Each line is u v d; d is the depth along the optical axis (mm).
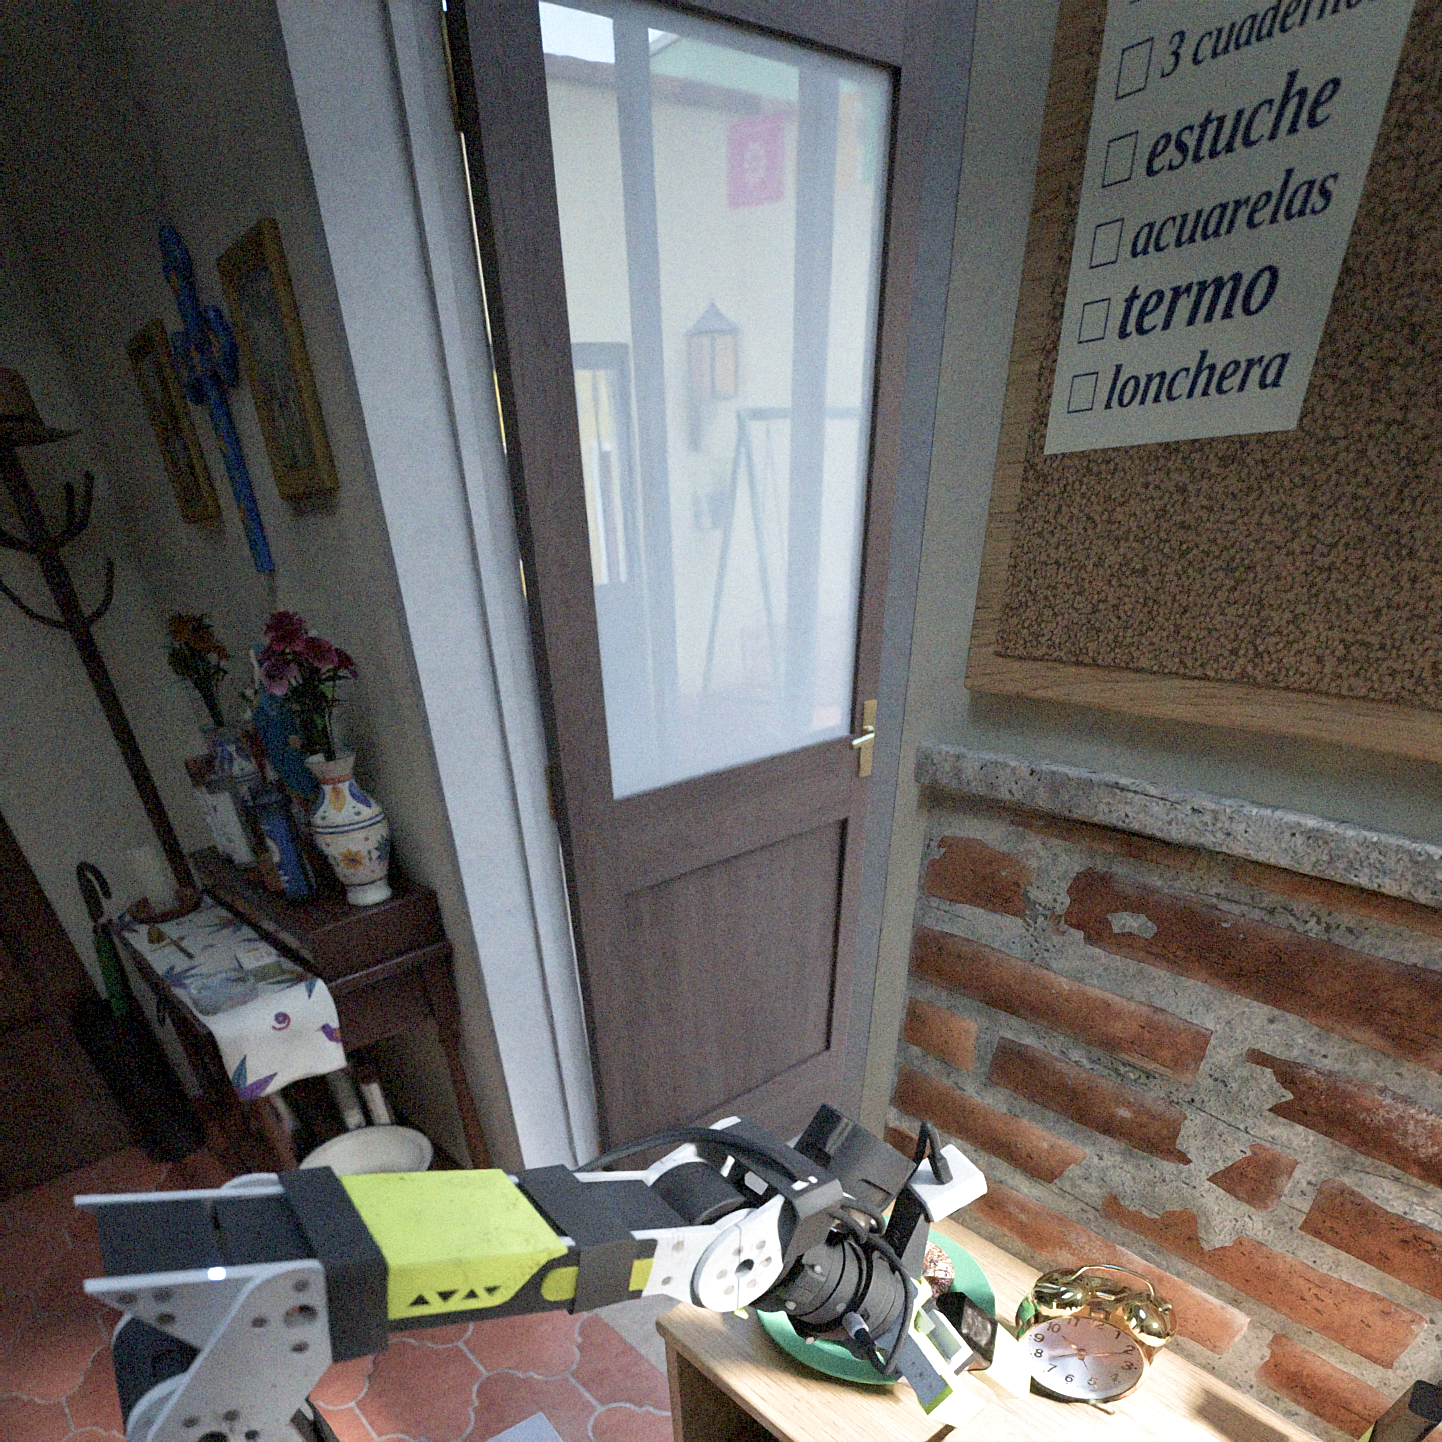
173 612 1879
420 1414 1818
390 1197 336
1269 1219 627
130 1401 293
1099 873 598
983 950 707
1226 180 355
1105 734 549
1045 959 668
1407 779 437
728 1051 2053
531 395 1034
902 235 1205
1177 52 343
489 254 933
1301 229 346
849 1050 908
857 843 1923
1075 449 460
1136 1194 711
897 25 1035
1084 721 555
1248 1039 573
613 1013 1733
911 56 1067
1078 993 658
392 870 1582
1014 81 401
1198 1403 719
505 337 983
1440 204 313
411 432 1014
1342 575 402
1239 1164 624
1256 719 465
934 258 473
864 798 1857
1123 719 535
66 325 1531
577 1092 1849
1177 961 585
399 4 777
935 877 707
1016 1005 709
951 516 548
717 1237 393
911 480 555
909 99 1098
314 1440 385
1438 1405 555
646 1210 393
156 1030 2528
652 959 1738
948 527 554
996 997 721
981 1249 873
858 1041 890
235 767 1726
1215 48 334
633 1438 1738
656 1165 430
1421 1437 557
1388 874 452
